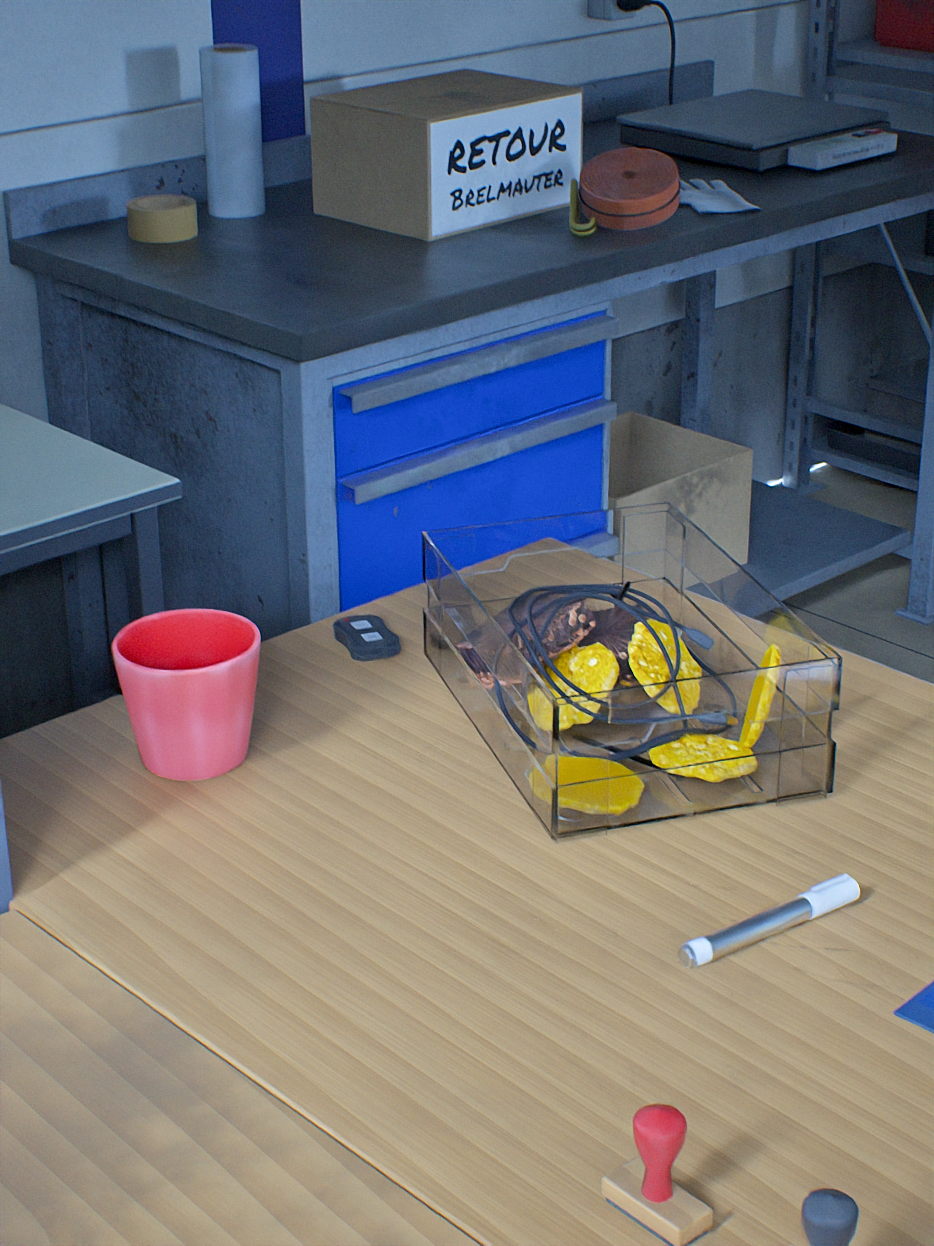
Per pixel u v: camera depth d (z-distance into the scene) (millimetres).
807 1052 1219
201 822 1467
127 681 1490
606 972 1295
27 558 2593
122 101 3255
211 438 3062
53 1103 1181
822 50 4294
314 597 2917
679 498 3675
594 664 1563
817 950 1315
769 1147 1141
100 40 3196
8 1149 1145
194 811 1481
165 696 1476
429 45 3646
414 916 1355
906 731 1583
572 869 1406
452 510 3065
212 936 1335
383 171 3157
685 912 1356
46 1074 1206
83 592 3389
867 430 4610
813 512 4096
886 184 3478
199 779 1519
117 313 3072
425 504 3023
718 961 1305
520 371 3076
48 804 1492
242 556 3091
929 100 4157
